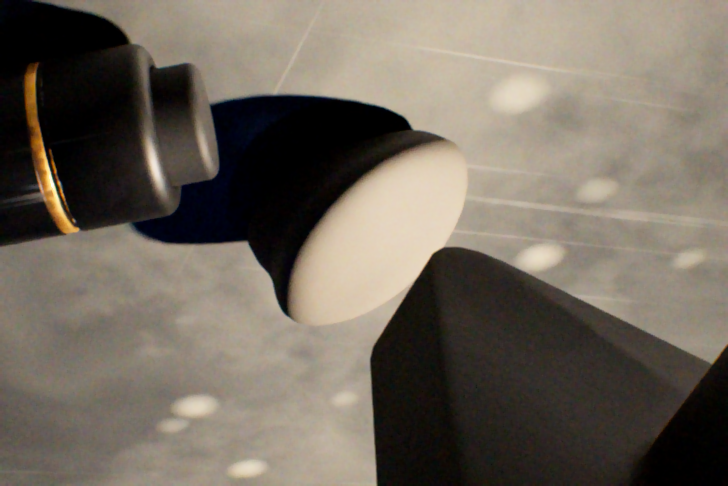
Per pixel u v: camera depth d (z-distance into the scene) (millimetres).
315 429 192
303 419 190
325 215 135
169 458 192
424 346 59
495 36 138
